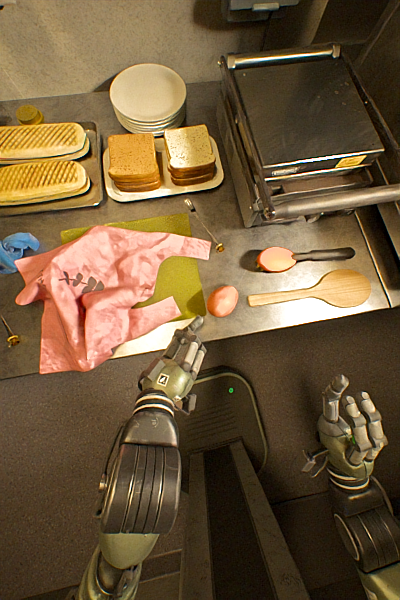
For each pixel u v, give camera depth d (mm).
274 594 405
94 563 296
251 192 437
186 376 323
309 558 848
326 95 428
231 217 532
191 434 977
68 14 476
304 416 1246
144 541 229
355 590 730
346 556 832
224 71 441
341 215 486
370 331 1378
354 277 495
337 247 522
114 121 590
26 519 1089
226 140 528
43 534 1077
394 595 285
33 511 1098
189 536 566
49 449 1164
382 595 289
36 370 434
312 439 1219
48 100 600
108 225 512
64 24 489
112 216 521
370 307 489
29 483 1125
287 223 533
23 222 510
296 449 1205
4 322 447
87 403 1224
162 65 594
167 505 212
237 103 410
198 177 521
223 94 507
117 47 543
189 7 498
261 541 508
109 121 590
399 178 394
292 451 1201
